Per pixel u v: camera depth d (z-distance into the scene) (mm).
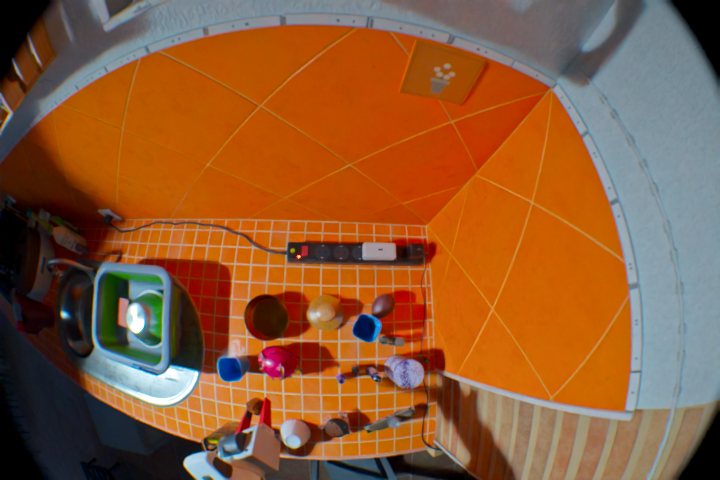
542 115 283
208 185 522
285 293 676
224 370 519
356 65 266
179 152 391
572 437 175
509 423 317
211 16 167
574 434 174
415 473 1244
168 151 380
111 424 675
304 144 419
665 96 66
